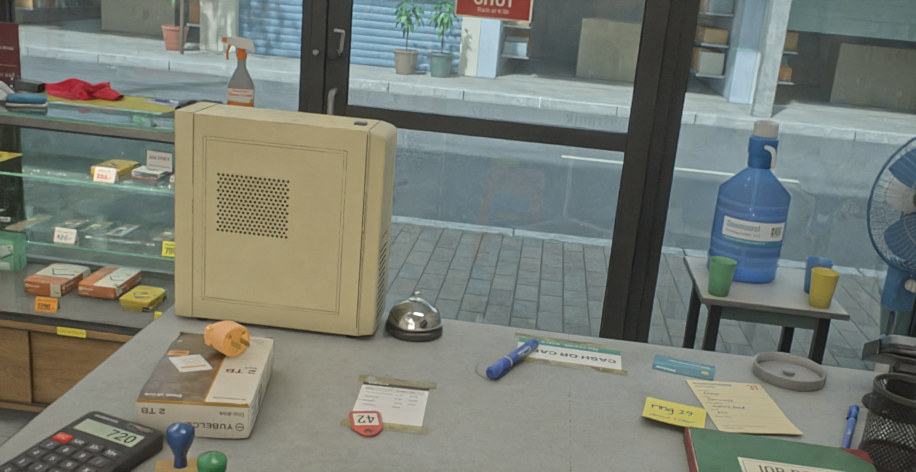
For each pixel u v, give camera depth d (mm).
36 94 2562
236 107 1281
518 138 2865
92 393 1054
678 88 2864
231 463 935
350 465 952
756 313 2502
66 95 2753
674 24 2795
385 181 1224
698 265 2764
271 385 1114
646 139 2821
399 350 1252
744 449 1020
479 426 1060
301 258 1248
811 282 2477
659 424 1105
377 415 1057
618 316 2985
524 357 1265
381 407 1083
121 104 2695
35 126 2430
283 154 1210
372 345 1260
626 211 2889
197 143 1217
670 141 2911
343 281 1251
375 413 1061
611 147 2840
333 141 1199
